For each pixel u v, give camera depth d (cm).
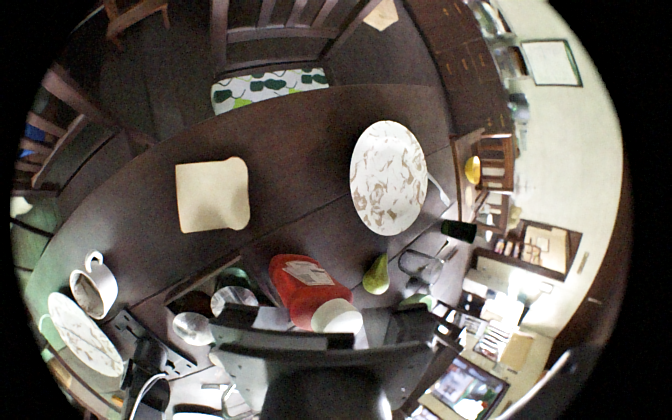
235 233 25.3
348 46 100.1
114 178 14.7
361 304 40.2
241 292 19.6
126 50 32.6
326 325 14.7
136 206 17.4
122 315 15.8
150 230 19.0
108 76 32.6
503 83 92.8
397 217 37.6
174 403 20.6
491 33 78.2
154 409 7.3
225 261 22.8
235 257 22.7
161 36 43.1
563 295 96.7
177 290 20.4
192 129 19.7
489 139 141.7
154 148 17.5
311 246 31.4
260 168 25.4
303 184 28.8
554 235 270.7
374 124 30.4
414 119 38.4
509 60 73.4
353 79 107.6
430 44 131.0
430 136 42.4
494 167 181.6
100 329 12.8
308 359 6.2
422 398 184.6
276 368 6.0
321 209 31.1
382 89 32.6
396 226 37.5
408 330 8.0
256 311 9.4
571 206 83.2
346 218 33.7
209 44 61.6
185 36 51.9
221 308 18.6
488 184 190.7
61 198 16.6
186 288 19.9
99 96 33.8
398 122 36.0
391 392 6.5
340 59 100.0
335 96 28.4
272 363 6.0
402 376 6.2
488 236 256.8
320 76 54.0
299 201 29.0
